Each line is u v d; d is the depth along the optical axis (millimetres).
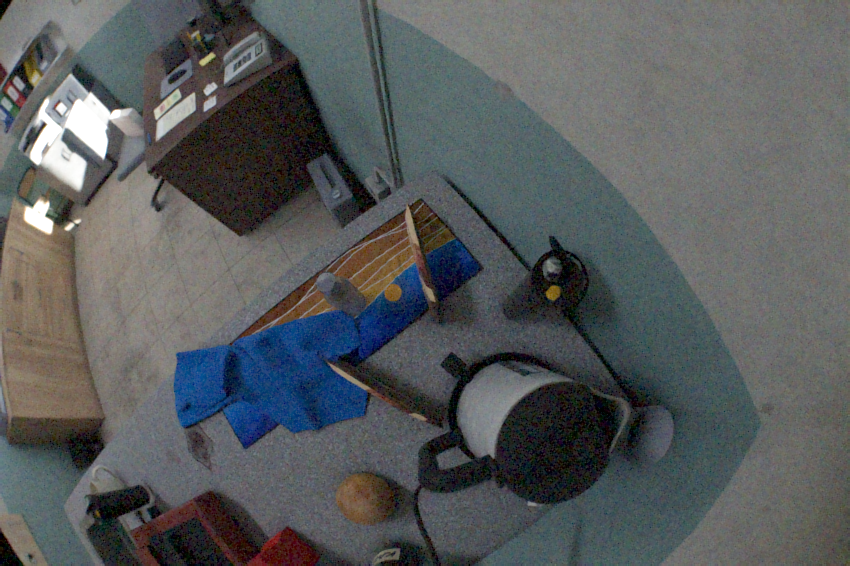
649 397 411
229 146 968
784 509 80
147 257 1423
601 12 143
